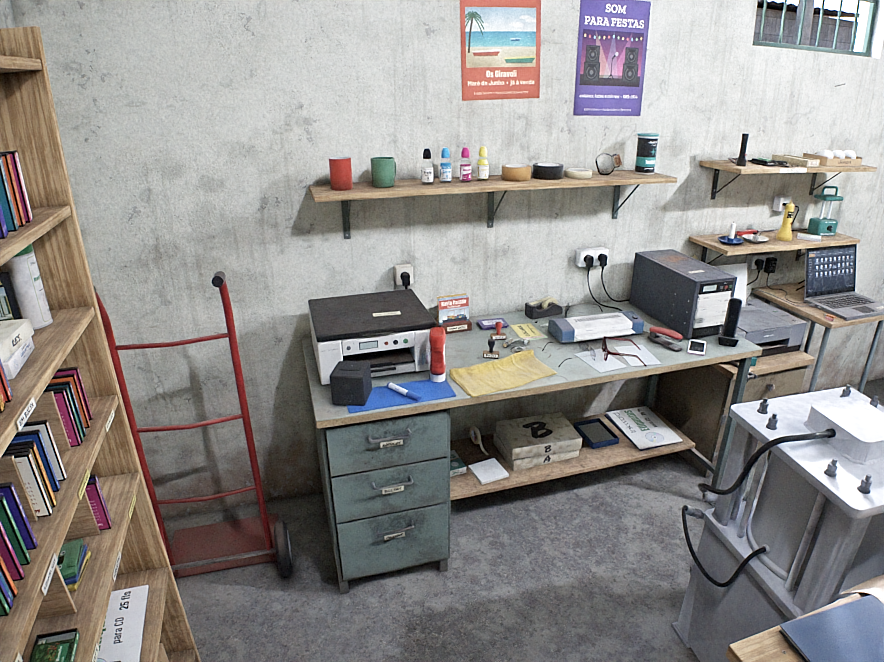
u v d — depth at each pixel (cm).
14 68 89.6
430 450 183.0
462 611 191.4
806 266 252.6
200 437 223.2
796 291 269.7
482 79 202.0
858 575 130.0
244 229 198.6
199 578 203.3
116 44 166.1
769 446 133.0
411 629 184.8
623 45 211.6
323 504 241.9
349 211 196.0
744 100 235.6
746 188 253.0
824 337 242.4
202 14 170.0
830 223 253.6
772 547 141.5
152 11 165.6
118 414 132.1
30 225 96.0
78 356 124.4
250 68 179.9
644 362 197.1
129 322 198.9
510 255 231.9
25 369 93.6
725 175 247.0
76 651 92.0
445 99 201.3
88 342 124.0
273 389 224.5
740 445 148.6
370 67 190.2
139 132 177.4
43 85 103.3
